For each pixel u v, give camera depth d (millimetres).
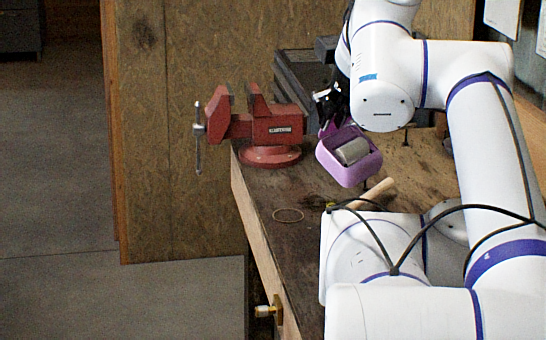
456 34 2792
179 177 3765
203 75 3628
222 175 3802
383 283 908
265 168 2439
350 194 2288
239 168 2486
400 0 1331
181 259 3905
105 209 4383
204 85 3644
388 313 827
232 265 3869
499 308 831
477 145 1108
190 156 3742
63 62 6838
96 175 4780
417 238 932
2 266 3833
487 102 1177
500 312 827
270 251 2007
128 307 3536
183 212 3827
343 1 3635
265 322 2780
